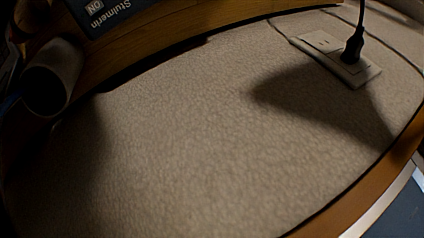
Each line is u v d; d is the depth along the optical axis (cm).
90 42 15.7
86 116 18.4
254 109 15.9
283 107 15.7
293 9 30.8
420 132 11.3
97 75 19.4
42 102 10.9
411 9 31.4
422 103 14.0
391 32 24.8
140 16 17.5
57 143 16.2
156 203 11.5
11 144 11.8
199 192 11.9
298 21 26.8
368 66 17.1
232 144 14.0
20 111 11.9
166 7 18.5
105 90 21.2
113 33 16.9
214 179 12.4
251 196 11.4
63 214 10.3
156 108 17.4
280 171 12.3
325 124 14.2
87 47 15.8
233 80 18.5
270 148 13.4
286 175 12.0
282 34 24.0
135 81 21.0
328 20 27.0
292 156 12.8
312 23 26.1
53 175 13.1
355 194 9.6
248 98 16.8
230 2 22.3
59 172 13.4
